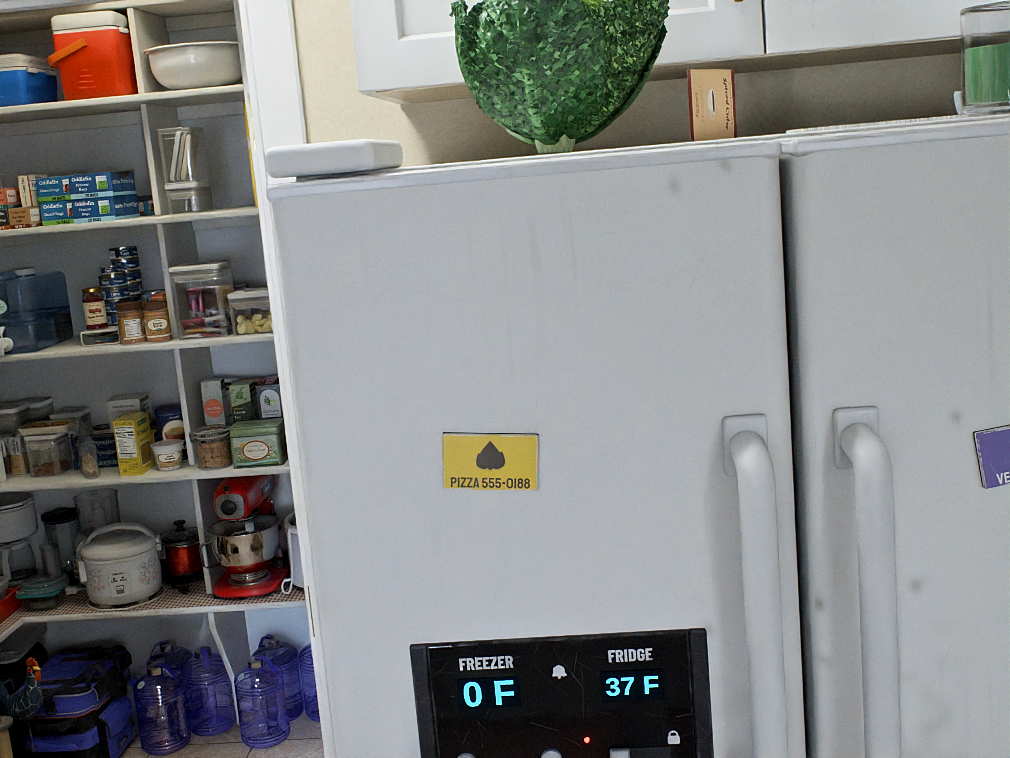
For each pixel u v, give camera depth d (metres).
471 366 0.919
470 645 0.956
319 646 1.819
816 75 1.623
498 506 0.938
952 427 0.904
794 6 1.297
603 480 0.929
